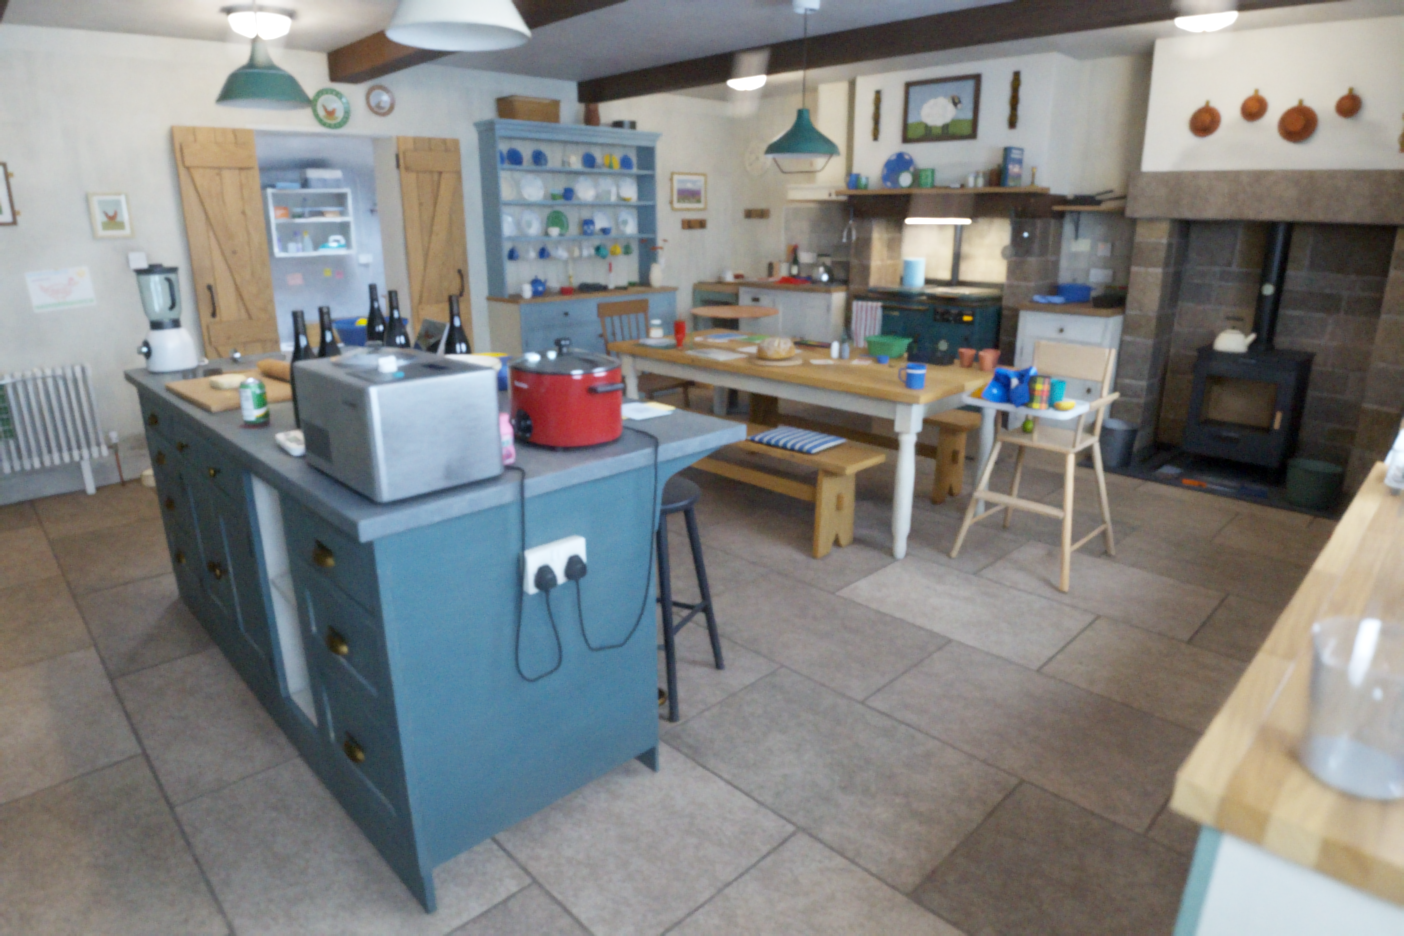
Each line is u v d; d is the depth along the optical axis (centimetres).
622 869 184.8
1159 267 475.0
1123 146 512.1
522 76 587.0
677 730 236.6
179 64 439.1
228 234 467.6
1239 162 433.7
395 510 146.9
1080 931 166.1
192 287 468.5
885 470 480.8
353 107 510.1
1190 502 424.5
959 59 525.7
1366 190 393.3
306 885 178.6
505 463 173.8
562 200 626.1
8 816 195.9
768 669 268.9
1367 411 414.6
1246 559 351.7
